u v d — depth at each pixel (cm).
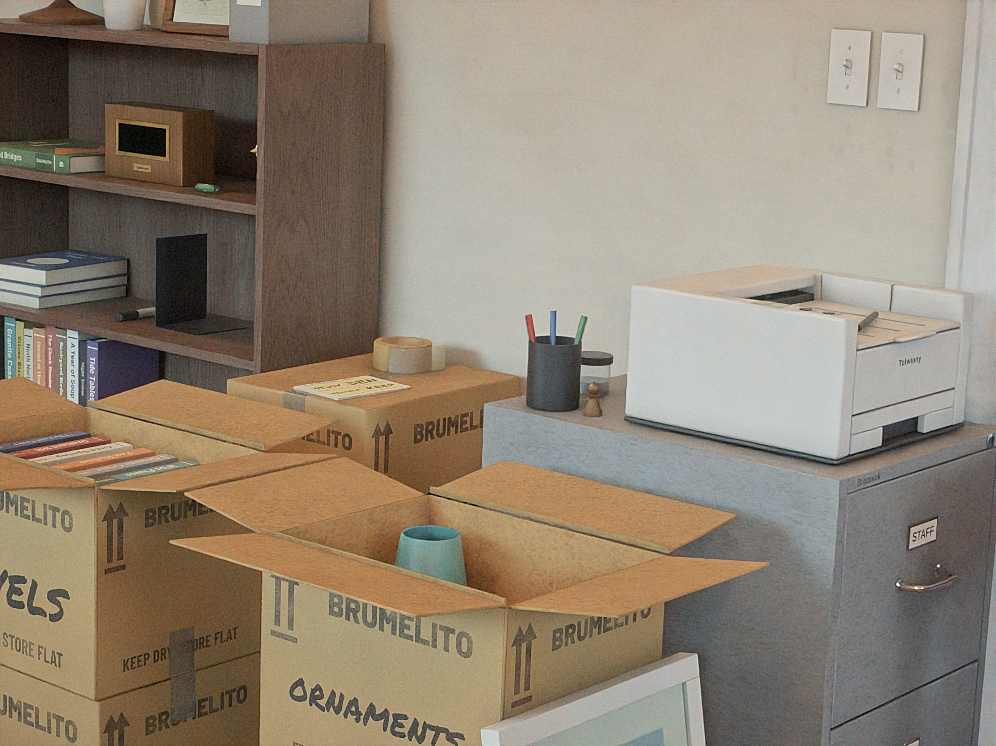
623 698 266.1
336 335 393.2
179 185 397.6
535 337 320.0
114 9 402.1
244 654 324.0
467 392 368.3
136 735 309.4
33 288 424.1
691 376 304.1
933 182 325.8
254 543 267.5
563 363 317.4
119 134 406.4
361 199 392.6
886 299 319.3
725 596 298.3
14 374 442.9
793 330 292.1
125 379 431.1
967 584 317.6
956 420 315.3
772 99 342.4
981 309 321.9
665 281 312.4
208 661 318.4
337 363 384.4
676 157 355.8
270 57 369.7
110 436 342.7
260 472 298.3
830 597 287.2
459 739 257.7
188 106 424.6
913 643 307.3
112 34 393.7
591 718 261.2
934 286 328.0
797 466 290.7
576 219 371.0
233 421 333.7
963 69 318.0
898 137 328.7
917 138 326.6
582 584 259.6
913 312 316.7
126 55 434.6
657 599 247.0
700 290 305.8
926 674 312.0
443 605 244.5
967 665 322.5
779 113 341.9
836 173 336.5
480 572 295.0
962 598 317.1
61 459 323.2
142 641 307.5
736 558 296.3
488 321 386.9
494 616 251.5
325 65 380.1
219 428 330.6
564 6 366.8
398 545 288.0
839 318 287.4
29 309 423.9
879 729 303.5
